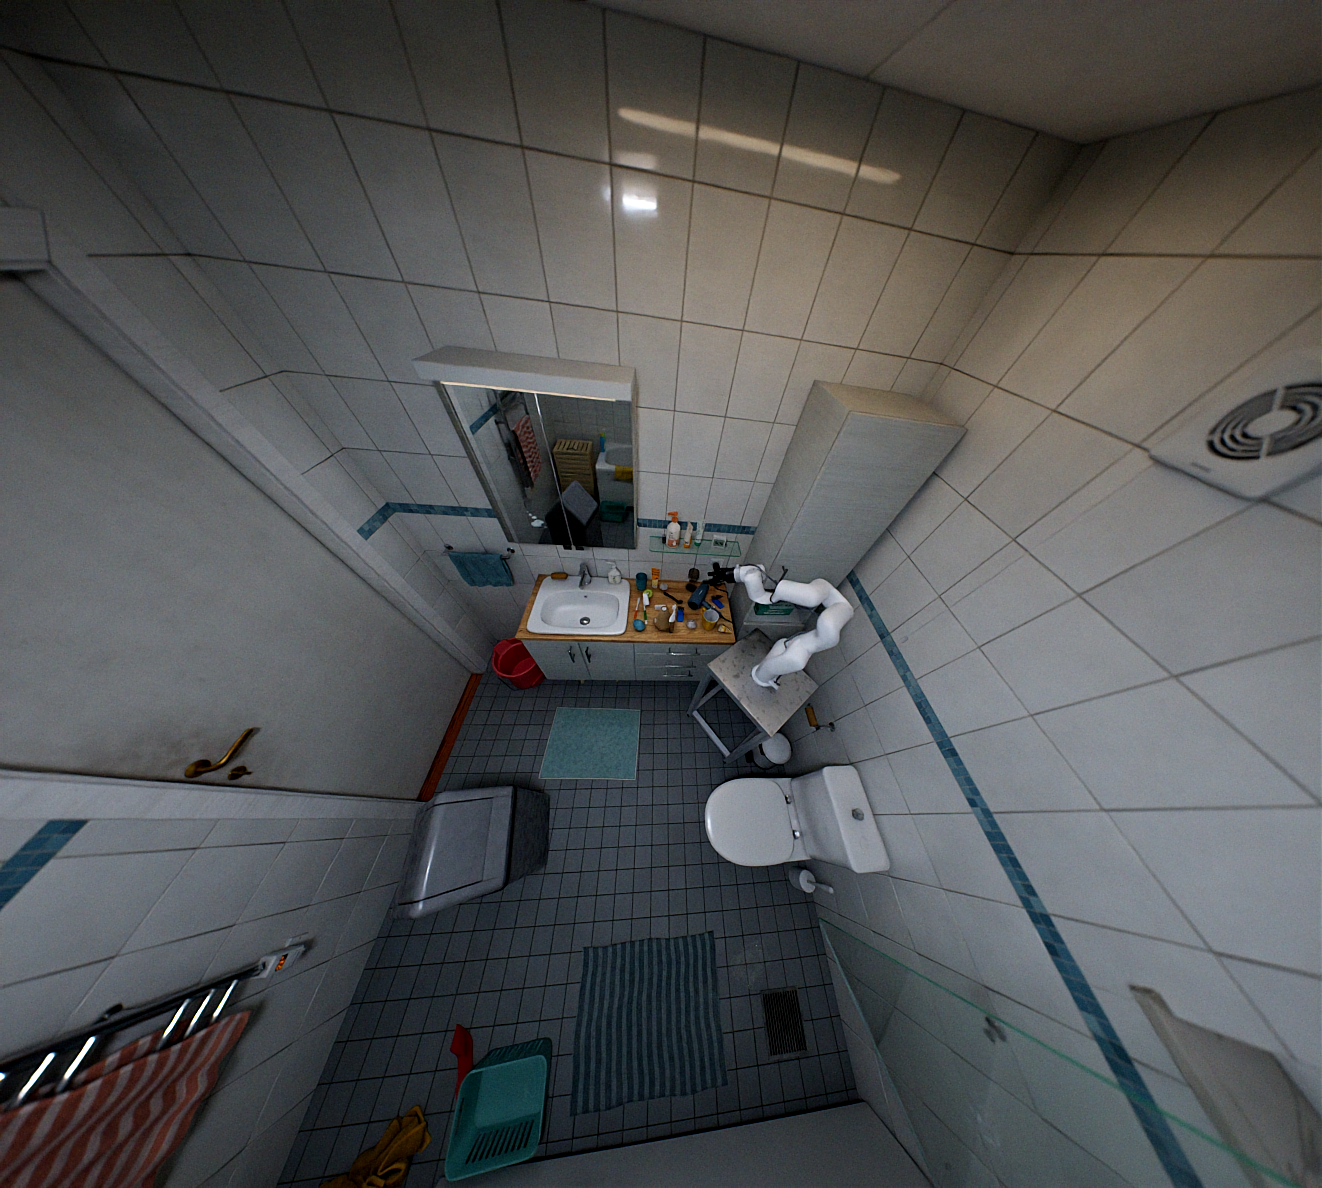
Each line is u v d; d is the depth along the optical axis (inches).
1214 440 18.34
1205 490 19.23
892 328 35.27
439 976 49.80
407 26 20.33
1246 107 17.99
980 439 33.36
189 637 31.14
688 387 39.60
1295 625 16.26
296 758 41.50
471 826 41.30
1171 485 20.57
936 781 37.00
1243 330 18.03
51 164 21.13
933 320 34.77
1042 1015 25.97
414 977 49.37
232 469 33.95
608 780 71.82
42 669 23.23
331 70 21.41
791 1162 37.49
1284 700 16.48
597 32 20.86
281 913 37.49
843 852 43.75
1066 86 19.53
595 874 60.69
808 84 22.78
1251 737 17.38
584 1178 36.78
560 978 51.34
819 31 19.04
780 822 55.68
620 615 62.40
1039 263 28.30
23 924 21.22
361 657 50.94
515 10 20.11
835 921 54.79
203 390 29.27
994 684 31.17
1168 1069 19.49
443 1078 43.67
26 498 22.35
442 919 54.03
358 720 50.70
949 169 26.20
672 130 24.20
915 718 40.41
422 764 66.01
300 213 26.55
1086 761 24.19
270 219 26.71
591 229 28.30
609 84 22.46
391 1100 41.98
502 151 24.61
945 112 23.92
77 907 23.38
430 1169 39.13
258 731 37.20
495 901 56.41
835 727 57.74
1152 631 21.18
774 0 17.41
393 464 46.08
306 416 38.59
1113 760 22.75
